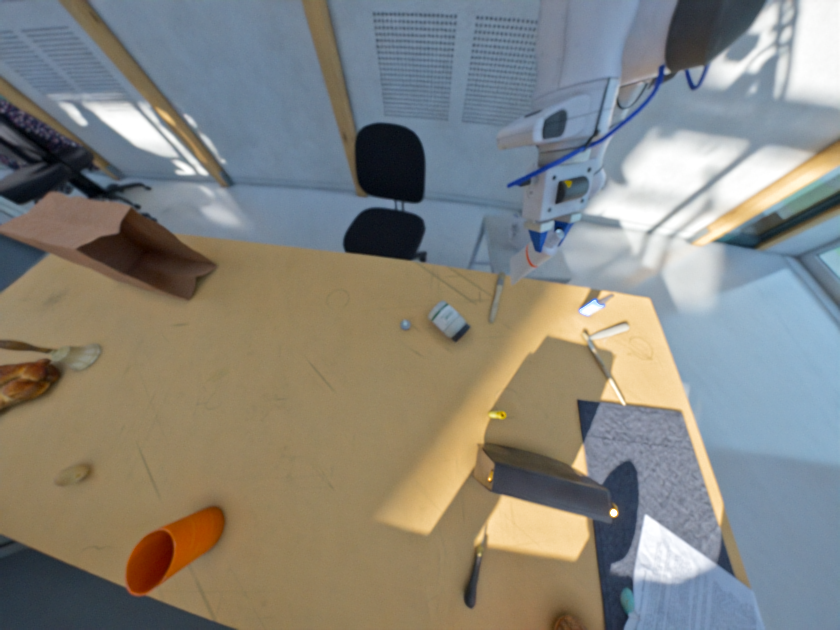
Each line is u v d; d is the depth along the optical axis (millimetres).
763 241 1745
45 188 1243
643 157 1378
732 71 953
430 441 460
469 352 556
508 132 217
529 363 543
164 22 1129
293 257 705
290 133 1652
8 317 589
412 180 994
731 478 992
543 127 192
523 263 373
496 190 1834
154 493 400
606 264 1677
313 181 2048
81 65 1363
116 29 1174
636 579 344
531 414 485
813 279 1639
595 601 336
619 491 409
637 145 1325
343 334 577
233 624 319
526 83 1173
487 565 361
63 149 1676
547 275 898
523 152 1517
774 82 949
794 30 807
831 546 853
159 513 385
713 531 373
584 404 491
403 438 462
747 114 1072
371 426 473
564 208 272
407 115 1441
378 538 379
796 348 1336
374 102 1388
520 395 506
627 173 1490
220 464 429
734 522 908
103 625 356
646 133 1258
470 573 356
